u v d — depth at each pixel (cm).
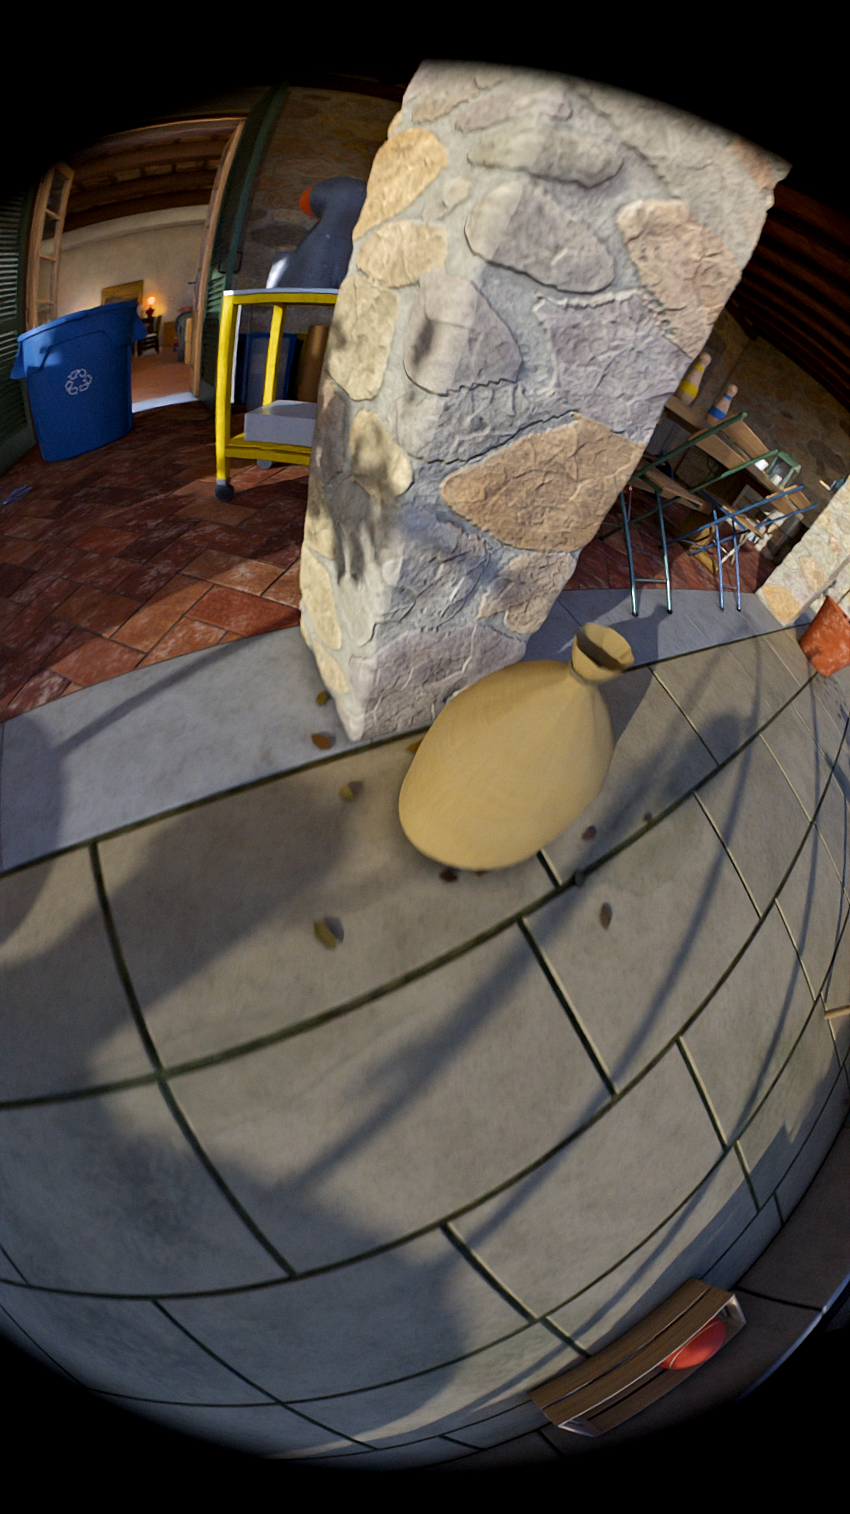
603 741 51.1
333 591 63.5
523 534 48.7
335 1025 53.2
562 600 122.6
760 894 85.3
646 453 143.3
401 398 30.5
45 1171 22.9
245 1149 39.4
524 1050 56.8
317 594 69.1
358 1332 20.5
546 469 39.4
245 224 69.9
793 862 96.2
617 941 70.2
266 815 66.9
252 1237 30.2
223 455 96.6
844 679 235.2
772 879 89.3
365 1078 50.0
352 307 28.5
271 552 101.6
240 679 78.6
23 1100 29.1
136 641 77.0
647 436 38.0
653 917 74.5
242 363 159.3
